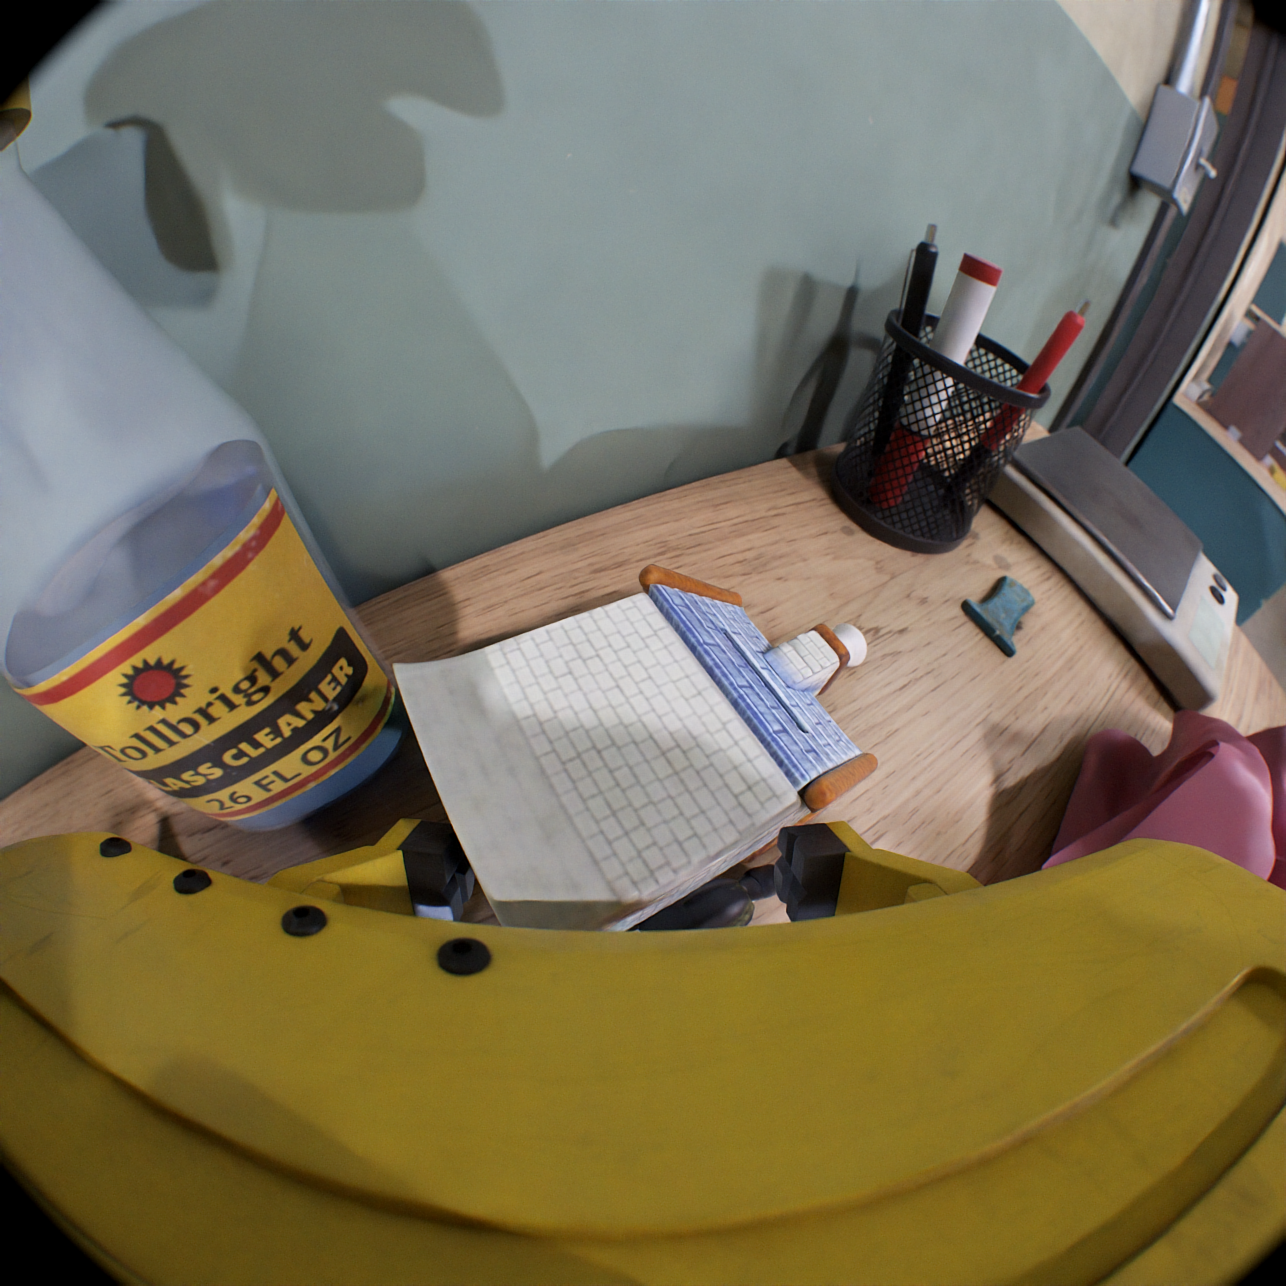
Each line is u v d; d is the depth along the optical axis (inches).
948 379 7.10
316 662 3.97
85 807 4.23
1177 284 24.04
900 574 8.83
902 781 6.48
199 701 3.01
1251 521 31.71
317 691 4.11
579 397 7.05
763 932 2.08
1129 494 10.04
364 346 4.64
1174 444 37.67
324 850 5.05
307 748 4.35
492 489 7.48
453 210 3.95
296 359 4.20
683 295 6.46
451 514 7.37
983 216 7.34
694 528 8.89
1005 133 5.47
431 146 3.19
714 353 7.66
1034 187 6.96
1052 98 4.69
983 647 8.05
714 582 8.20
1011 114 5.05
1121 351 40.83
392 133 2.85
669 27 2.92
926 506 10.03
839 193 5.91
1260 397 26.01
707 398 8.40
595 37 2.80
